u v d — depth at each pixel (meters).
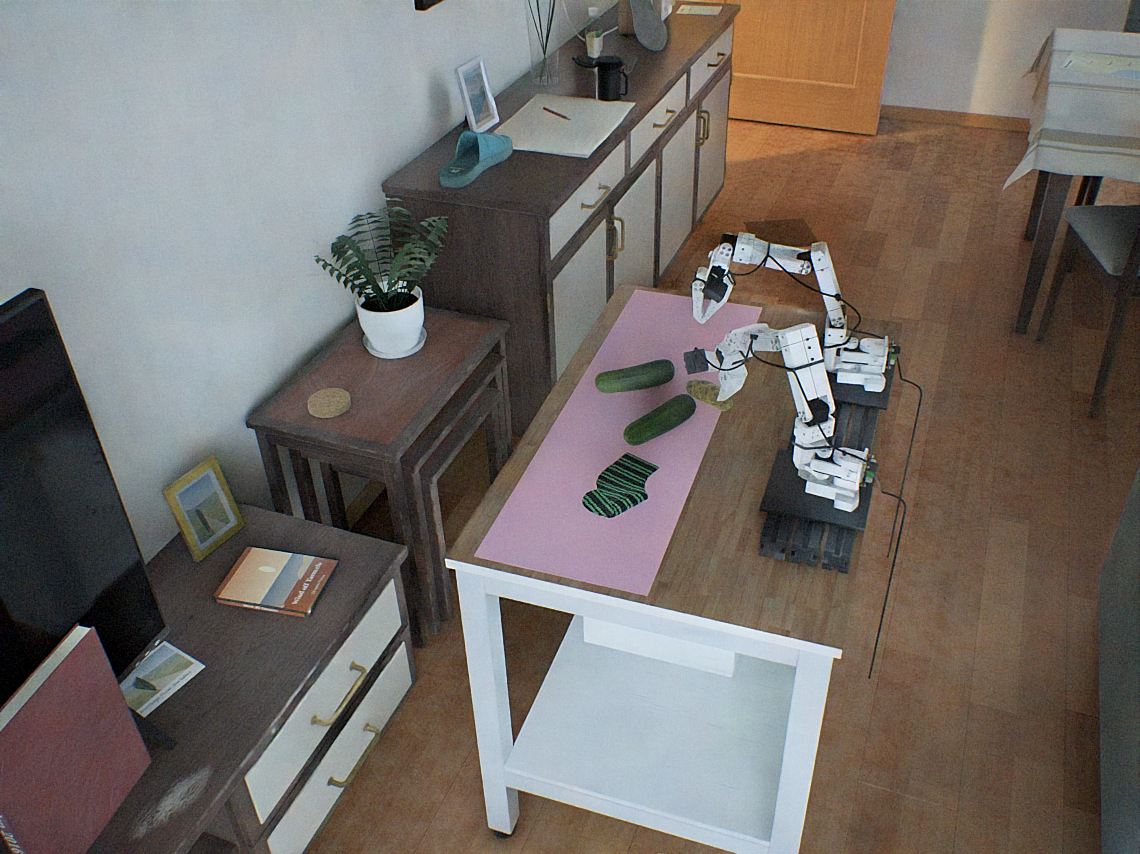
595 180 2.725
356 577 1.920
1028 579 2.562
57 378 1.406
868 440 1.743
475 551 1.610
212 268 2.070
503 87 3.142
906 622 2.460
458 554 1.606
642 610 1.519
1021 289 3.718
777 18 4.799
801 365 1.564
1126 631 1.970
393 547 1.982
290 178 2.249
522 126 2.833
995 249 3.970
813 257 1.741
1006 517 2.747
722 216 4.271
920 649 2.392
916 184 4.473
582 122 2.846
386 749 2.212
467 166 2.544
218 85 1.982
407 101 2.639
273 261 2.250
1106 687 2.036
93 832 1.493
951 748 2.175
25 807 1.351
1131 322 3.517
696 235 4.137
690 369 1.738
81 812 1.461
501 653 1.764
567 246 2.638
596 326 2.144
